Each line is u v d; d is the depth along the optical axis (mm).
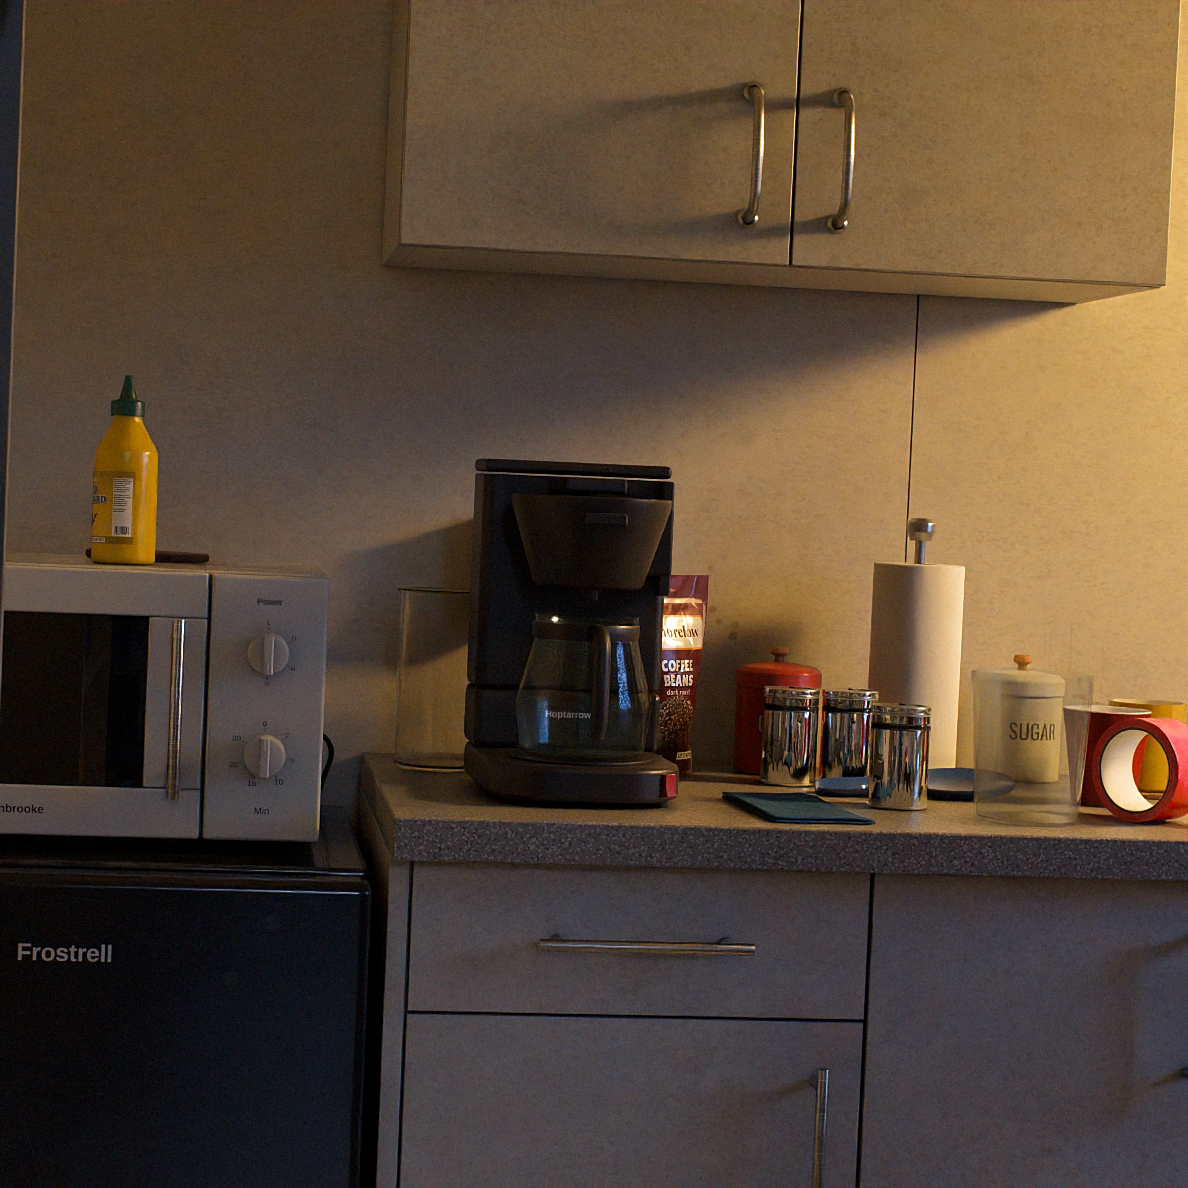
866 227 2940
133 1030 2600
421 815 2620
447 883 2651
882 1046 2710
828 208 2934
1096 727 2941
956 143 2948
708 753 3249
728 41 2913
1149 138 2974
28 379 3135
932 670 3123
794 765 3018
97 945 2592
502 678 2878
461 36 2879
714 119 2915
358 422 3182
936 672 3124
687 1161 2691
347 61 3164
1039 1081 2731
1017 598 3287
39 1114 2592
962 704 3284
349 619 3190
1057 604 3293
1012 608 3287
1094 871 2688
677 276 3141
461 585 3205
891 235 2943
